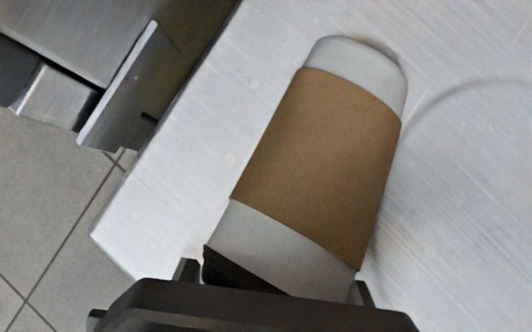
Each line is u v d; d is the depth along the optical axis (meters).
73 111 0.279
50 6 0.200
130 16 0.257
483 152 0.264
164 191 0.321
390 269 0.284
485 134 0.263
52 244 1.288
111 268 1.247
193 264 0.273
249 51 0.300
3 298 1.336
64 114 0.273
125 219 0.330
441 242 0.275
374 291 0.288
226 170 0.309
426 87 0.271
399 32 0.273
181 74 0.374
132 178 0.327
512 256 0.262
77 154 1.254
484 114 0.262
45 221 1.289
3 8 0.179
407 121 0.276
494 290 0.267
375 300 0.288
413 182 0.277
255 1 0.297
